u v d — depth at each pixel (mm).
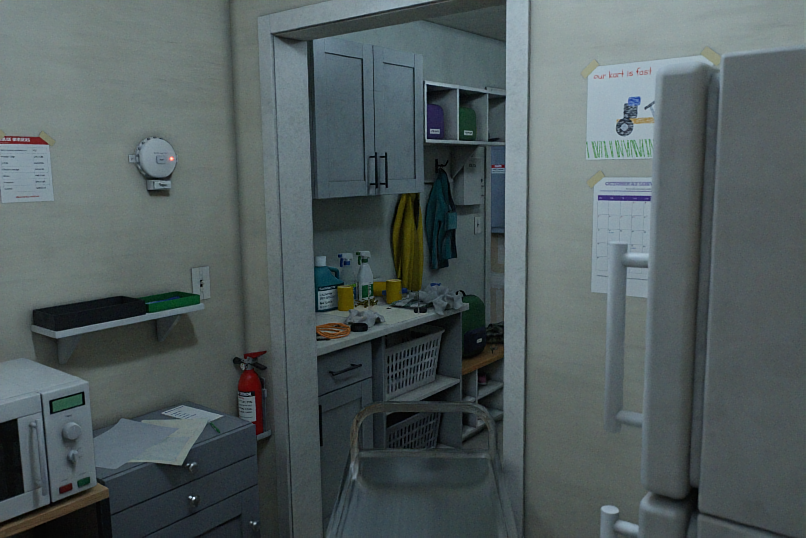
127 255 2168
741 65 686
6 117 1860
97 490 1706
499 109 4335
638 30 1537
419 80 3479
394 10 1951
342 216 3579
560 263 1724
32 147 1918
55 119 1962
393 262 3942
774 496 715
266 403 2528
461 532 1553
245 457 2127
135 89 2146
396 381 3282
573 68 1642
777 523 717
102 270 2107
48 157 1954
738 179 700
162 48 2207
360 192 3196
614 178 1610
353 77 3110
